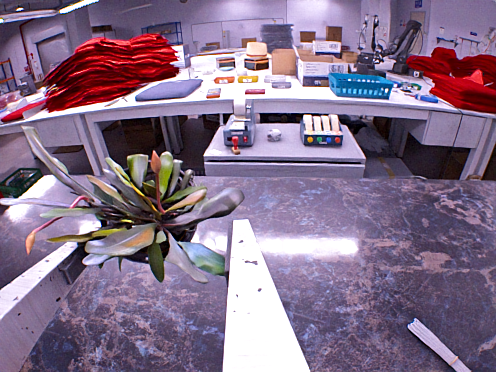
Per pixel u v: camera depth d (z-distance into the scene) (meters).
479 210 0.500
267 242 0.483
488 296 0.313
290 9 7.866
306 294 0.381
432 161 2.340
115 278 0.413
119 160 2.672
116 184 0.094
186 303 0.375
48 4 7.876
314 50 2.379
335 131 0.950
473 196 0.548
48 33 8.379
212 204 0.103
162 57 1.665
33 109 1.397
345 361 0.282
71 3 2.456
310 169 0.893
